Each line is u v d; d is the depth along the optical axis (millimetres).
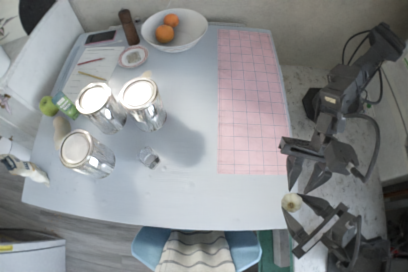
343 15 724
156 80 674
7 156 416
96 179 547
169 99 645
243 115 623
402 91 586
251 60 710
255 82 671
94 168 468
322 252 542
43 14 569
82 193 531
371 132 810
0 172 1270
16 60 487
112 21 869
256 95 651
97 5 761
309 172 645
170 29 670
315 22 810
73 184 539
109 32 773
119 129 599
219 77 677
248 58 713
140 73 687
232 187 543
